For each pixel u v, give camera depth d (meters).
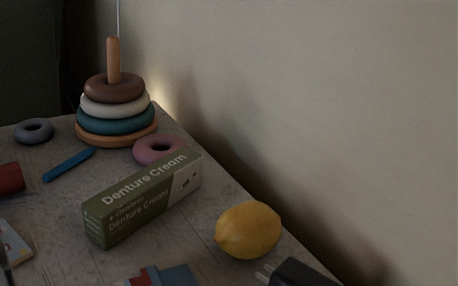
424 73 0.283
